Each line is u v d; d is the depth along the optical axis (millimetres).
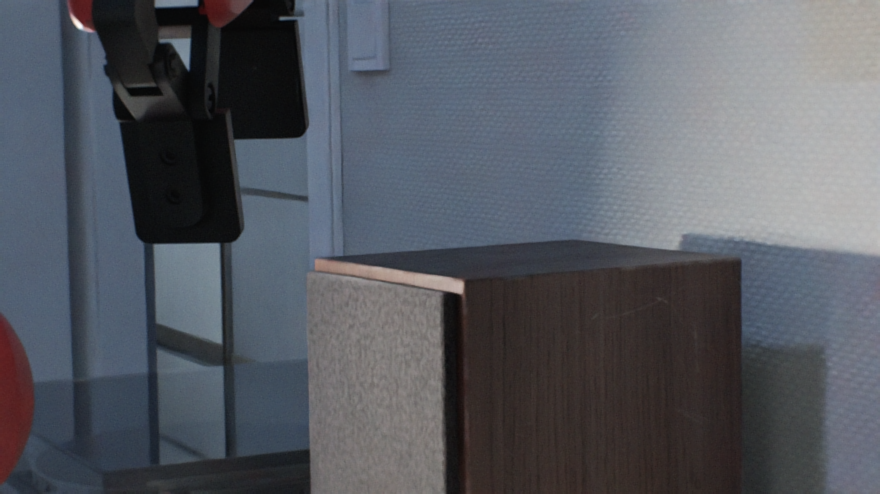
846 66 1287
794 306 1352
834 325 1314
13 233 2881
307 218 5397
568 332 1192
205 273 6283
